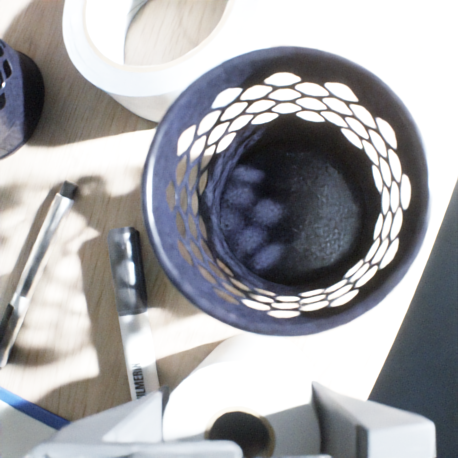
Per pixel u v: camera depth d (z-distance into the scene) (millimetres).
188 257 224
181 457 97
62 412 242
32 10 251
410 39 199
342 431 126
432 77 197
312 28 211
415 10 199
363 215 200
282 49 127
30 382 247
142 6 233
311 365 208
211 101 145
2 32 257
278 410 153
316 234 205
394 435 104
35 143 247
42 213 245
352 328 205
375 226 172
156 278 228
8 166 252
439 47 196
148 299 229
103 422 123
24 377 248
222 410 158
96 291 236
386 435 104
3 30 256
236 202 214
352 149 179
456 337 1003
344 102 146
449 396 1004
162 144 138
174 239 148
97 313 236
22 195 249
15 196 250
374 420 113
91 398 237
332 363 207
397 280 119
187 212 168
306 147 206
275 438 154
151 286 229
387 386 1041
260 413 155
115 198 234
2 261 252
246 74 138
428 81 198
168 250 139
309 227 206
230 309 136
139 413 137
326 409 147
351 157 188
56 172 244
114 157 235
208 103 145
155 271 228
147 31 232
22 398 246
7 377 251
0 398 248
